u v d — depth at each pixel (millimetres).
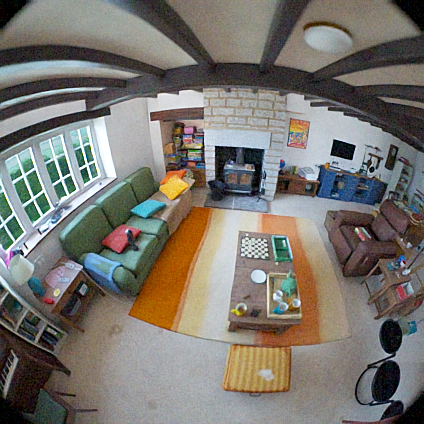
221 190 3198
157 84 1212
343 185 3239
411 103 387
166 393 805
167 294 1705
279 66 953
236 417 611
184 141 3586
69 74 565
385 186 3056
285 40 404
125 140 2353
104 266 1400
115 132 2076
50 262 1203
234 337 1292
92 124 1813
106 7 157
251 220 2852
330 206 3228
